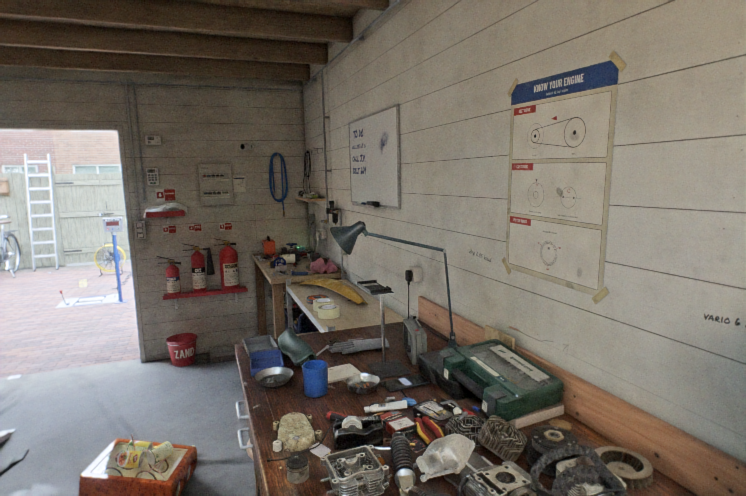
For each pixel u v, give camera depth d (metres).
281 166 4.348
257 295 4.435
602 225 1.223
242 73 3.910
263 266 3.787
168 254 4.199
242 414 3.257
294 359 1.717
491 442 1.147
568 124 1.309
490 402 1.277
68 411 3.368
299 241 4.584
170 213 3.898
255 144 4.327
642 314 1.132
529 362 1.460
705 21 0.948
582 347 1.322
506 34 1.537
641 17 1.079
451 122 1.904
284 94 4.356
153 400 3.500
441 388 1.536
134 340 4.840
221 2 2.651
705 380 1.001
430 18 2.005
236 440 2.935
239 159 4.297
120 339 4.882
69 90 3.792
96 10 2.492
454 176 1.913
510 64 1.528
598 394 1.254
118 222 6.232
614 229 1.191
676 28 1.005
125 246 9.530
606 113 1.187
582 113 1.259
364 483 1.037
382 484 1.019
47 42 2.939
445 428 1.304
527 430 1.285
